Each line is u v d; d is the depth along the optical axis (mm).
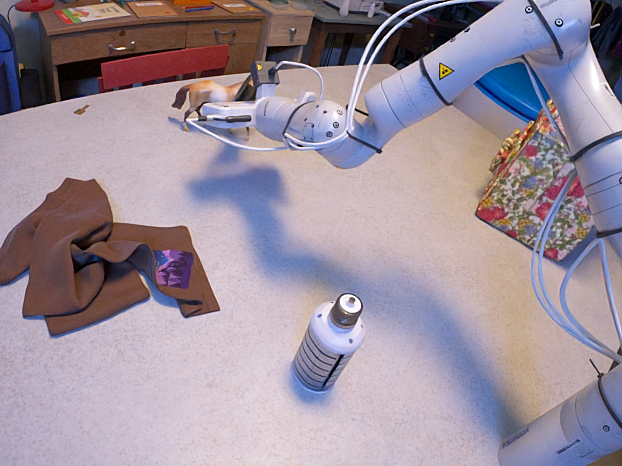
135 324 547
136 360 510
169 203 735
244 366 548
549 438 441
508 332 713
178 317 575
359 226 822
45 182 689
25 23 1473
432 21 2554
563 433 421
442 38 3389
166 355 528
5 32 1049
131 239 647
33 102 1300
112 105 923
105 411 449
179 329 562
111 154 792
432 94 457
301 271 699
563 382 656
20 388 430
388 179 974
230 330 583
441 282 765
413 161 1069
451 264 810
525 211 874
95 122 858
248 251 701
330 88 1279
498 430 562
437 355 640
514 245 917
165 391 492
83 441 414
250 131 976
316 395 543
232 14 1636
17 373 441
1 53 1077
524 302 783
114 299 546
